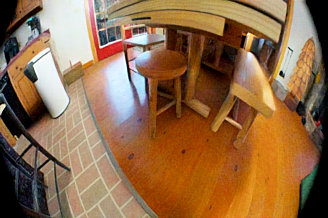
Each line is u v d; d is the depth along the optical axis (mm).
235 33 385
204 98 1014
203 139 691
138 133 733
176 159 600
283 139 520
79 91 1118
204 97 1025
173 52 607
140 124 790
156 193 457
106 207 364
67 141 604
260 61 2965
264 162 458
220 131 728
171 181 505
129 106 927
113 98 1007
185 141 688
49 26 695
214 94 1065
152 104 565
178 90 663
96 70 1548
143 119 825
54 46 833
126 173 526
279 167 361
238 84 365
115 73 1406
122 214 356
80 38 1323
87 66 1674
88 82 1270
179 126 779
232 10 158
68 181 392
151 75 440
